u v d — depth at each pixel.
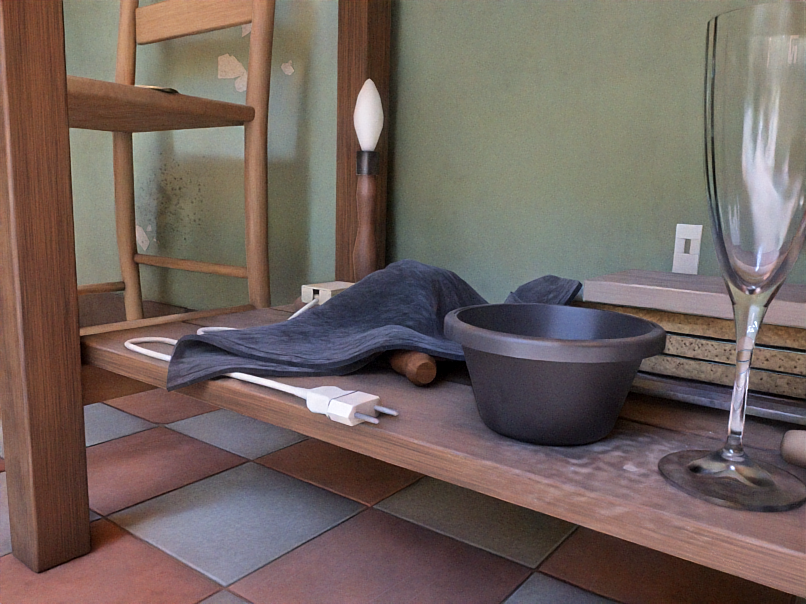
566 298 0.538
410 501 0.745
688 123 0.698
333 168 1.006
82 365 0.603
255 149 0.929
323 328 0.591
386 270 0.637
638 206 0.739
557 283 0.568
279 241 1.095
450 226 0.891
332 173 1.008
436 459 0.375
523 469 0.345
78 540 0.607
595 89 0.753
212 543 0.643
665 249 0.727
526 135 0.810
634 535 0.310
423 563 0.619
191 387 0.510
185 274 1.262
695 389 0.462
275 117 1.068
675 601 0.569
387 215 0.953
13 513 0.594
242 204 1.140
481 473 0.358
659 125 0.716
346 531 0.674
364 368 0.540
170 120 0.934
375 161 0.748
